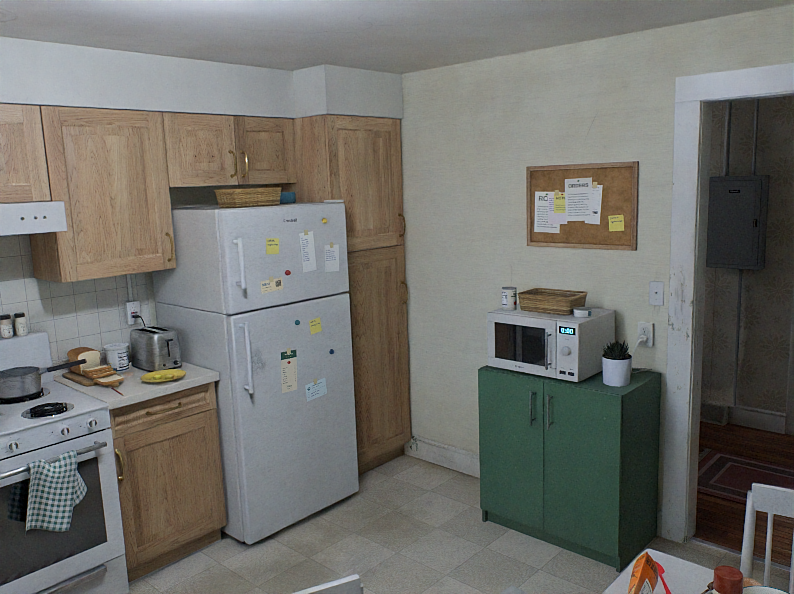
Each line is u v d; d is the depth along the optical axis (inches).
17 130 110.84
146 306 143.04
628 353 132.23
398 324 167.70
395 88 158.73
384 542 134.41
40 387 118.40
